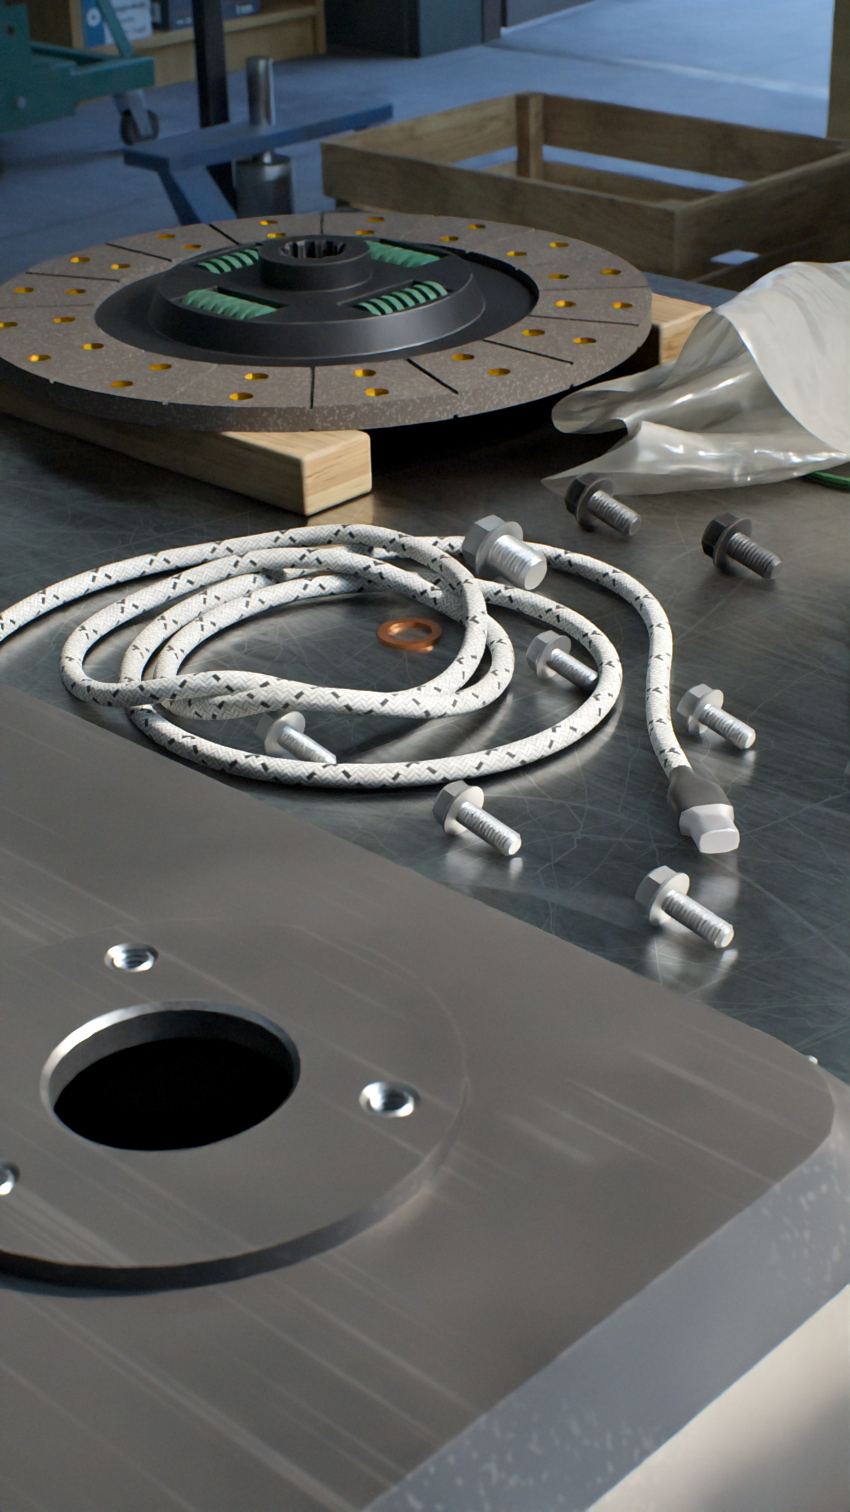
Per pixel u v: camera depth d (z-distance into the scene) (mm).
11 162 4876
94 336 794
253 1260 293
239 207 3285
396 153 3004
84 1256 292
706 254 2780
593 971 355
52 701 605
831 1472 323
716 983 478
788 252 2904
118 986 347
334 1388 275
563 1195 307
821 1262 309
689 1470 292
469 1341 282
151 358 770
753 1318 299
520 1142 317
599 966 356
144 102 5384
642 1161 313
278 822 399
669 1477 289
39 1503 260
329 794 555
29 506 731
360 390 735
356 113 3308
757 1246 303
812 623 636
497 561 658
